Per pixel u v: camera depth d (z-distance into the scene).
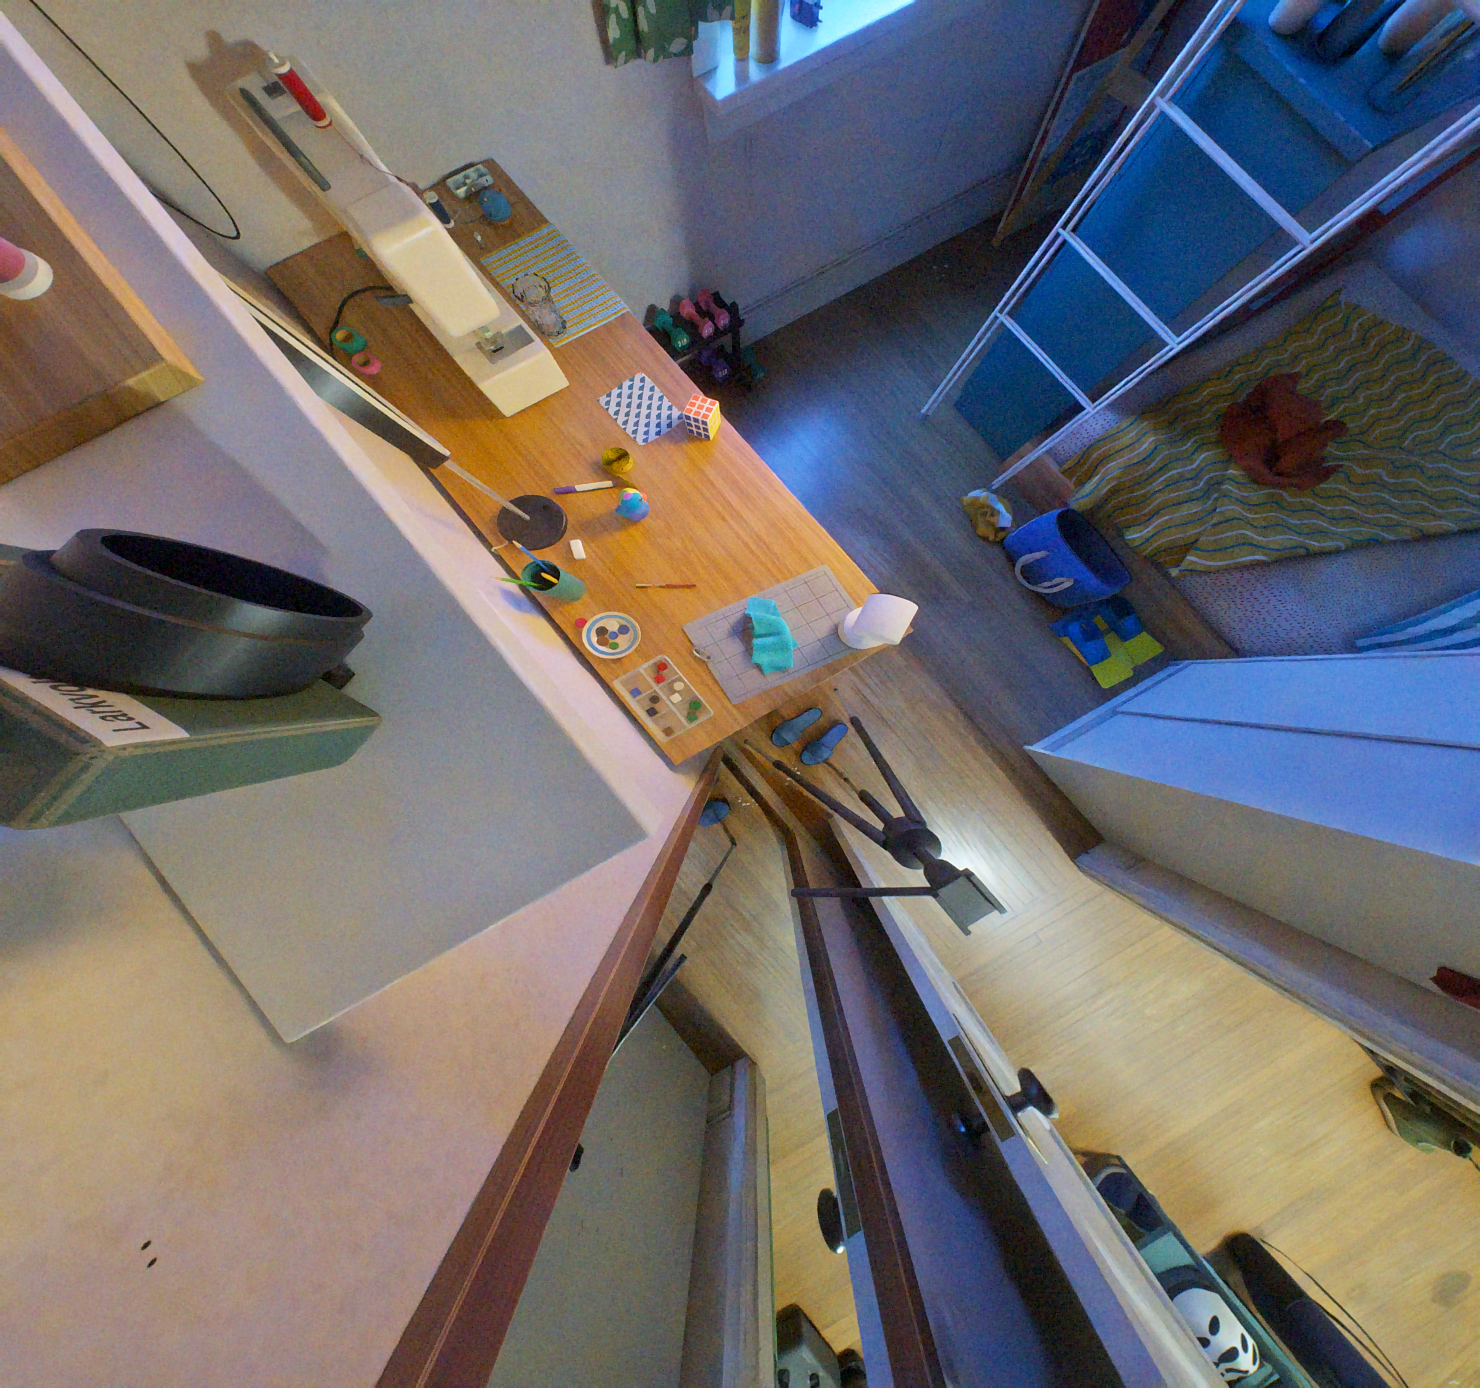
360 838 0.149
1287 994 0.859
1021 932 1.392
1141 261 0.883
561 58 0.715
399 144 0.710
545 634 0.669
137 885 0.143
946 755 1.433
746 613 0.674
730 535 0.719
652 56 0.721
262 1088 0.135
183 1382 0.097
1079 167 1.455
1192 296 0.859
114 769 0.083
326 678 0.145
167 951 0.139
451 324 0.556
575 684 0.622
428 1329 0.121
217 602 0.096
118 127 0.573
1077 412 1.395
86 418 0.152
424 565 0.156
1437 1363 1.302
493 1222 0.143
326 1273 0.122
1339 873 0.719
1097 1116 1.352
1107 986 1.380
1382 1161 1.343
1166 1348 0.393
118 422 0.158
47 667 0.086
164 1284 0.103
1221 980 1.382
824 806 1.421
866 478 1.502
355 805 0.149
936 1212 0.415
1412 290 1.202
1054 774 1.377
